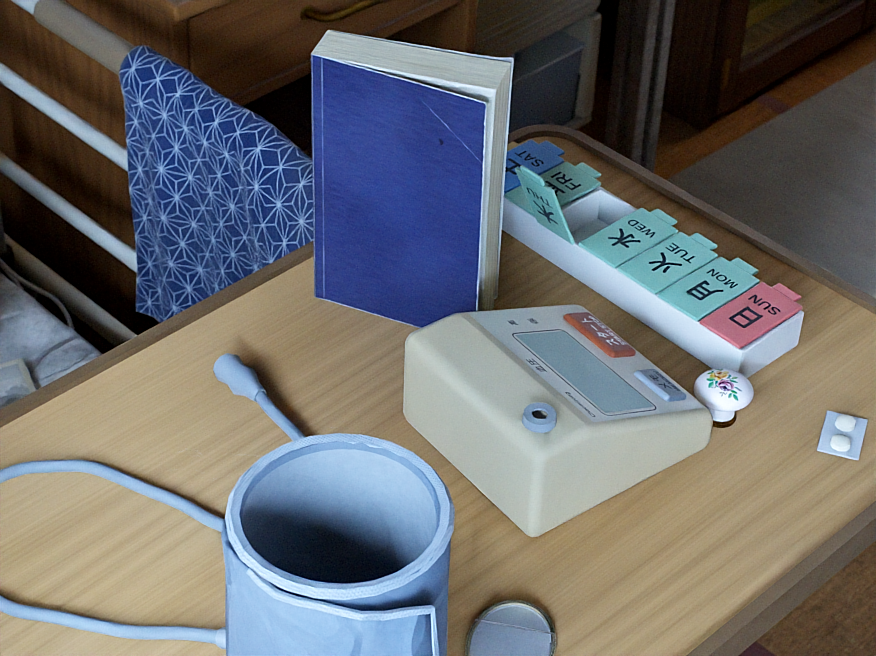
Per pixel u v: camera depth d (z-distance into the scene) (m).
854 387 1.161
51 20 1.686
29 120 2.071
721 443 1.119
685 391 1.106
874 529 1.077
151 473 1.086
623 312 1.210
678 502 1.081
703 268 1.199
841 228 2.174
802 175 2.252
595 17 2.545
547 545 1.052
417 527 0.923
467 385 1.050
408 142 1.106
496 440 1.037
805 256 2.131
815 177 2.249
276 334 1.183
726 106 2.707
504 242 1.262
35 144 2.085
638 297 1.194
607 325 1.199
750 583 1.035
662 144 2.708
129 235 2.020
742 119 2.763
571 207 1.253
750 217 2.185
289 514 0.931
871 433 1.130
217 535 1.050
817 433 1.129
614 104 2.147
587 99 2.624
